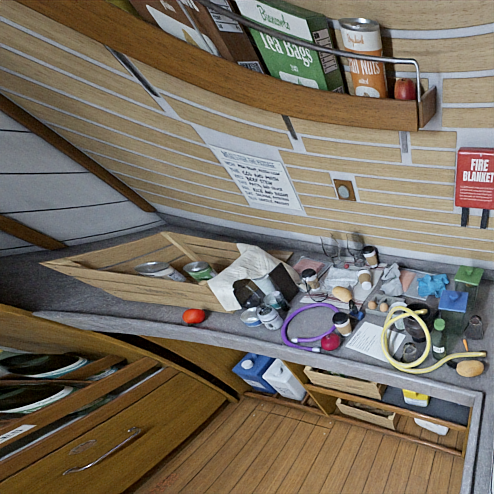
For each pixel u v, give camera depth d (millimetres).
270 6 826
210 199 1531
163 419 1612
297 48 846
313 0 893
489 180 994
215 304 1231
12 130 1511
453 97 897
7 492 1397
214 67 926
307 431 1795
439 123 955
